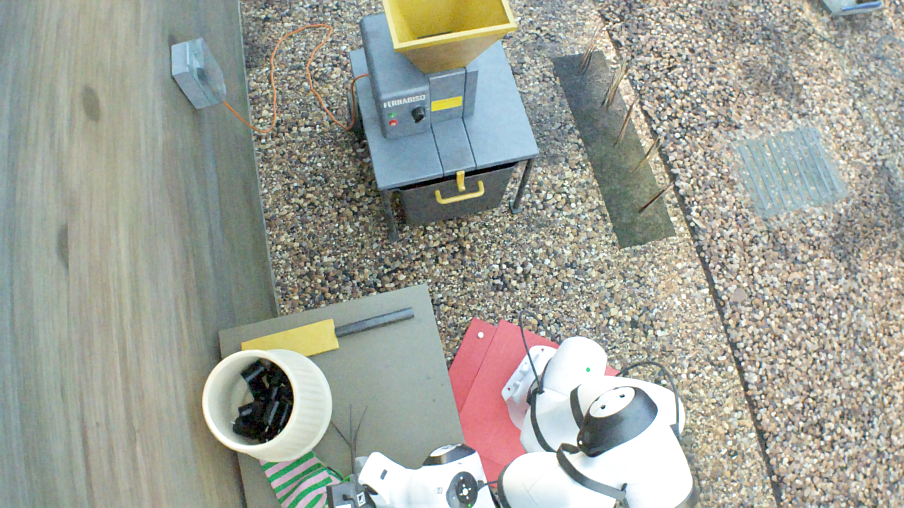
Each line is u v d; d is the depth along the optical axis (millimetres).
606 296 2043
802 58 2377
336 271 2057
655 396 820
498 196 1981
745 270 2073
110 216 901
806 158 2220
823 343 1995
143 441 834
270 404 1115
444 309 2022
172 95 1325
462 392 1928
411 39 1435
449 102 1622
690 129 2251
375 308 1287
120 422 774
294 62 2316
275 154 2190
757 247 2102
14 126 641
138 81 1124
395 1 1393
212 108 1692
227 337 1263
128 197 978
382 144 1695
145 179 1079
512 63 2325
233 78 2054
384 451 1198
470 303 2030
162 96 1261
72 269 747
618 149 2213
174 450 937
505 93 1753
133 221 979
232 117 1915
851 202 2171
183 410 1013
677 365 1973
